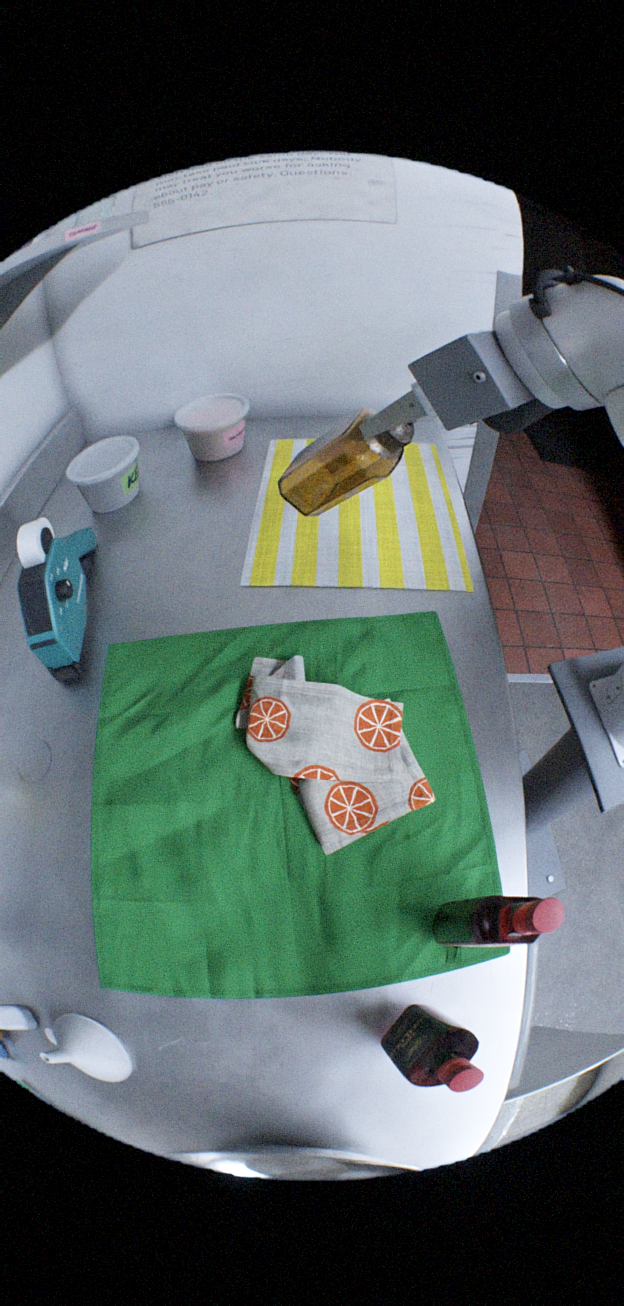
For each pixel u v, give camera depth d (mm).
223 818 401
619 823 1202
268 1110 240
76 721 454
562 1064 406
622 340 120
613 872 1118
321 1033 294
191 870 375
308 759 399
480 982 311
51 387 623
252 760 430
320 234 439
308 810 393
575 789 644
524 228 2103
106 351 615
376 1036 290
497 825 390
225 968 327
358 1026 297
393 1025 286
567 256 2263
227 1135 209
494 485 2060
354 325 604
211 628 512
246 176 285
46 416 639
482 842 381
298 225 421
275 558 560
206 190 310
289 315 590
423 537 576
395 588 535
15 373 495
